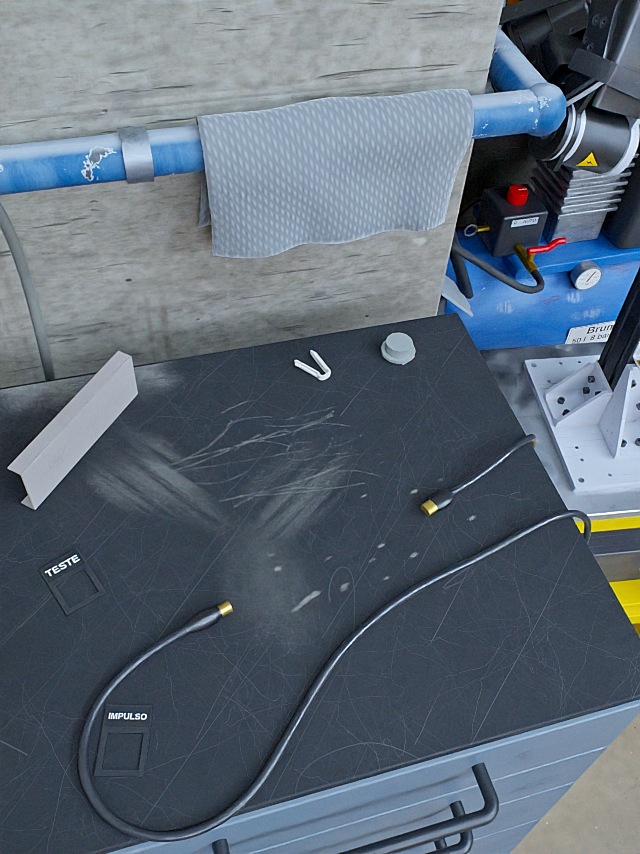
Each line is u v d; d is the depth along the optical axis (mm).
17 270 645
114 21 583
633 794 1352
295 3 609
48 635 564
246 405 702
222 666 557
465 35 667
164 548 611
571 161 776
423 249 830
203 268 770
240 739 527
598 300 1585
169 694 543
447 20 652
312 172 649
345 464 669
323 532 627
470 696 552
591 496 1138
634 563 1380
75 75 604
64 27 577
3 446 662
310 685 551
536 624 588
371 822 615
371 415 703
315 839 606
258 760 519
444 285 1072
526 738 560
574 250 1547
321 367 733
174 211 715
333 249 797
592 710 552
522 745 569
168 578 596
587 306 1583
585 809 1333
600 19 727
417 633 579
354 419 699
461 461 677
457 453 682
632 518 1144
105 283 752
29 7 561
